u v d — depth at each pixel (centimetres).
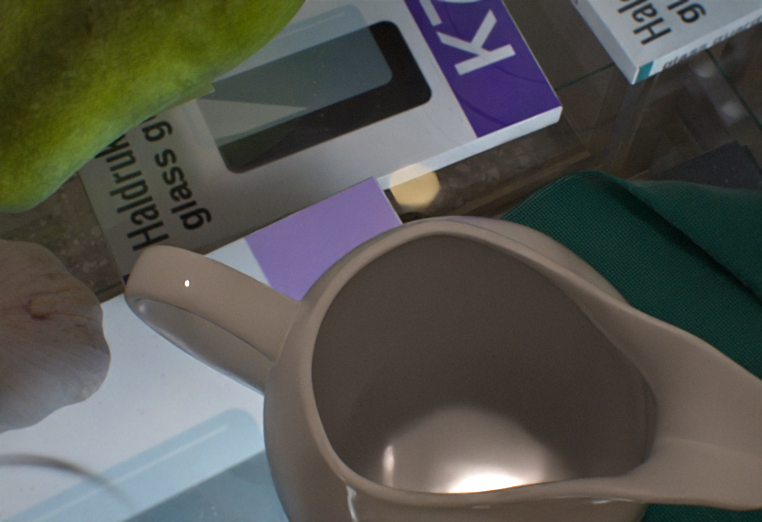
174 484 51.5
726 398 27.9
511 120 62.8
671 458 28.1
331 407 37.8
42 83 38.9
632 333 28.7
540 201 42.3
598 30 65.8
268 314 31.5
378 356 38.6
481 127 62.6
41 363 36.4
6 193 39.6
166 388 53.0
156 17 39.2
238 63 41.2
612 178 41.5
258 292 31.4
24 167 39.3
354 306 36.6
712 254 41.1
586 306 29.5
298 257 55.2
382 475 38.3
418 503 28.7
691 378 28.2
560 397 38.4
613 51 65.4
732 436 28.0
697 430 28.4
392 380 39.0
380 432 38.7
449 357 39.2
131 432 52.3
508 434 38.4
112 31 39.0
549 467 38.0
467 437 38.5
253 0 40.0
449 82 63.5
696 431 28.4
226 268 31.1
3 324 35.8
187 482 51.6
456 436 38.5
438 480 38.2
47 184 39.9
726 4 65.5
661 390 29.1
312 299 31.1
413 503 28.8
